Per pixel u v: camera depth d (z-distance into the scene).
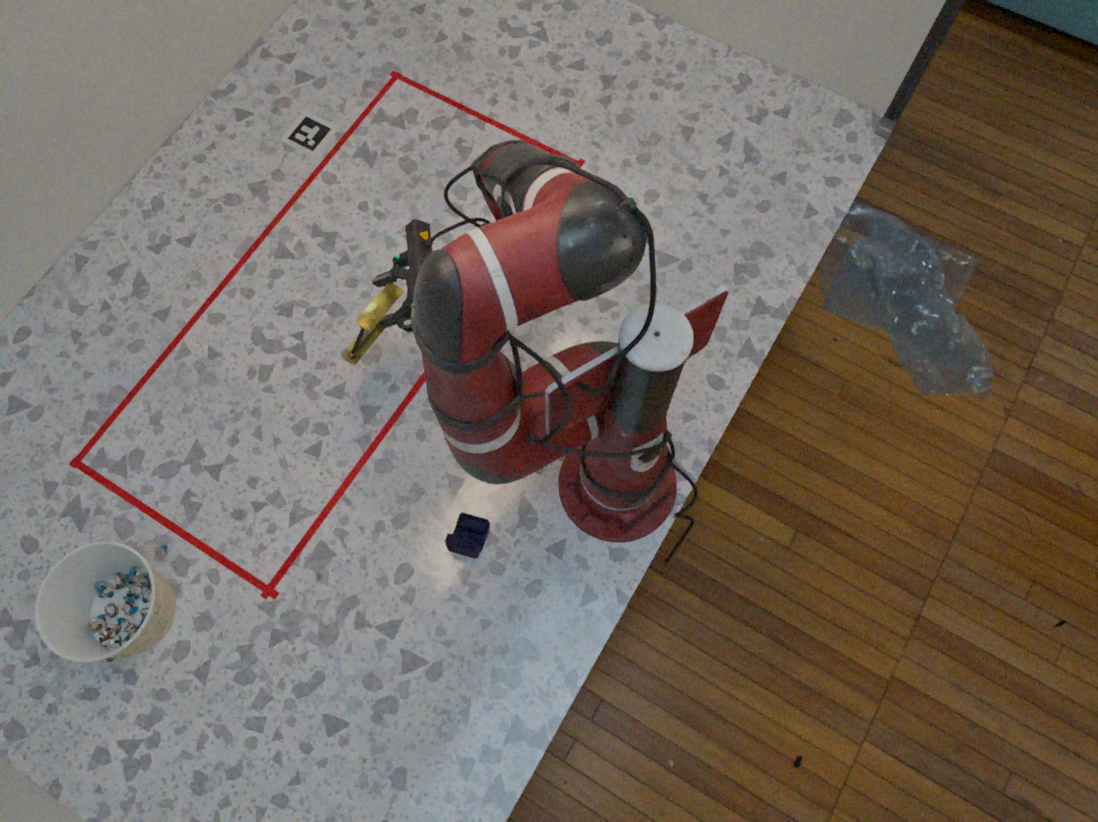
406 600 1.436
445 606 1.431
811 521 2.284
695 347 1.110
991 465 2.332
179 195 1.730
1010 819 2.023
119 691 1.391
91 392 1.579
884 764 2.070
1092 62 2.813
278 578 1.452
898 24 1.586
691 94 1.800
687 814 2.037
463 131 1.775
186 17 1.664
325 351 1.602
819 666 2.152
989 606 2.198
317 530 1.480
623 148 1.754
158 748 1.359
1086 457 2.335
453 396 0.923
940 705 2.115
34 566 1.466
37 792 1.317
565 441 1.165
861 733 2.095
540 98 1.803
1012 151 2.694
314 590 1.444
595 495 1.379
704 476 2.333
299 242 1.687
